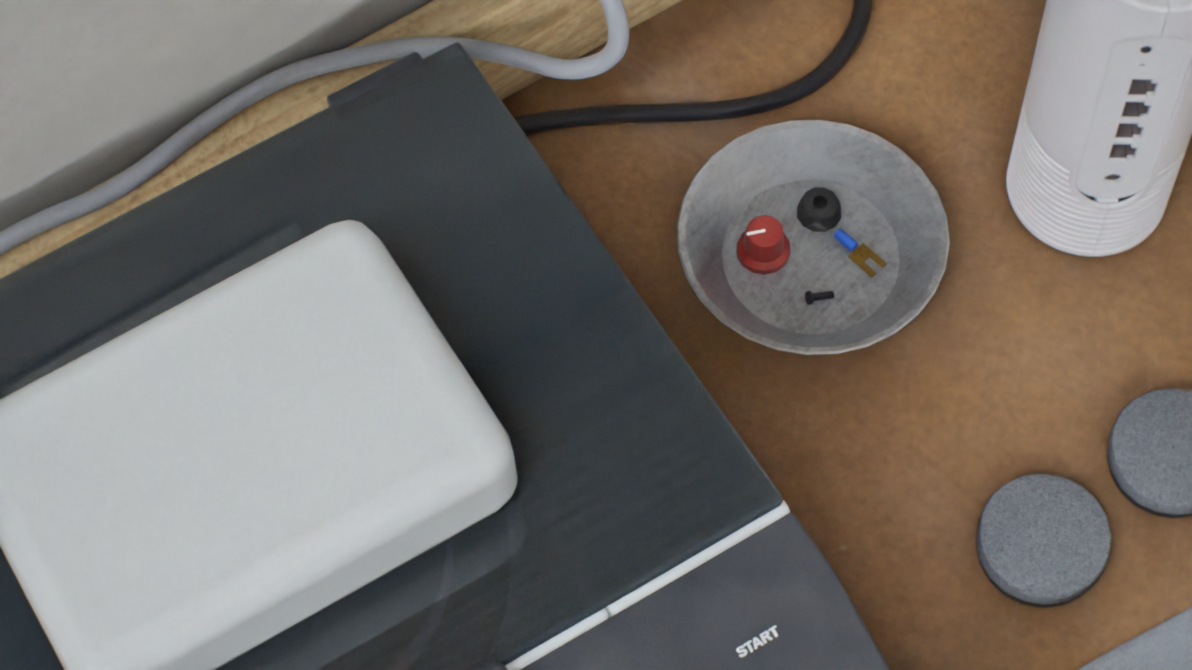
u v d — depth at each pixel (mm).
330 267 707
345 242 711
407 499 672
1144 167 827
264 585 662
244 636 673
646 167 907
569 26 908
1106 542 813
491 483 684
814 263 879
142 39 797
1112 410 851
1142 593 817
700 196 877
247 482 674
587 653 699
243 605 661
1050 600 808
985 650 809
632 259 887
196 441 681
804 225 885
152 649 654
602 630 702
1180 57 764
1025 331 868
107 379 691
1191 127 821
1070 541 813
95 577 661
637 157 909
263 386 689
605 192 902
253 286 705
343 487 672
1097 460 842
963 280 879
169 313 704
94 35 780
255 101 851
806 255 880
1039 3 939
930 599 819
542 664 698
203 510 670
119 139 834
